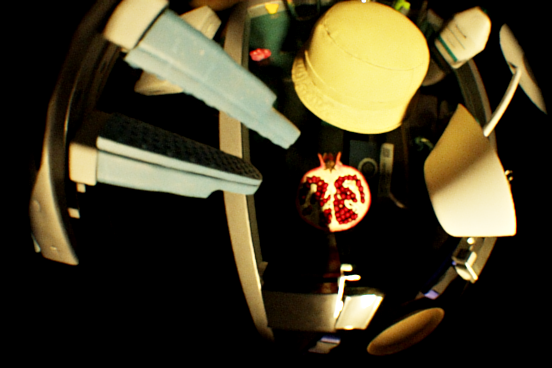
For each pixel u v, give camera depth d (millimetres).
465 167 97
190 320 1475
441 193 135
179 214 1478
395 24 98
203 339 1505
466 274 137
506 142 671
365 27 108
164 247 1517
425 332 203
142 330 656
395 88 142
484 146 69
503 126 664
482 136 70
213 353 1205
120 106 935
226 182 61
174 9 492
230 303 1477
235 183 65
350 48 124
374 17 102
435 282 197
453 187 116
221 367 1057
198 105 762
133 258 1019
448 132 129
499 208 56
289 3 183
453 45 125
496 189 59
